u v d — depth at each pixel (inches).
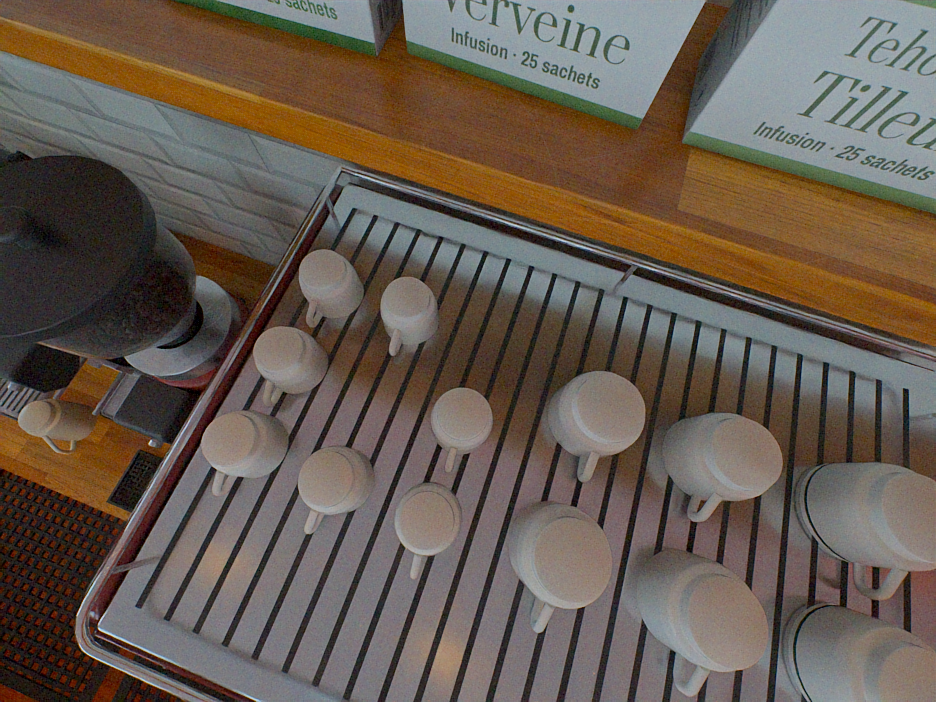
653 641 13.50
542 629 12.47
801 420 16.09
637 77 7.33
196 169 27.01
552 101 8.40
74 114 26.03
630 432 13.30
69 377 24.51
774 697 13.08
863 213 7.74
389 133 8.05
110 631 13.17
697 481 13.85
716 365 16.73
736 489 13.23
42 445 32.93
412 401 15.90
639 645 13.44
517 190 8.12
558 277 17.88
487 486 14.94
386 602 13.65
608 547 12.67
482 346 16.73
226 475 14.82
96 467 32.50
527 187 7.96
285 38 8.83
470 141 8.04
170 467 13.44
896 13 5.49
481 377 16.30
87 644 11.73
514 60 7.96
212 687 13.03
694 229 7.51
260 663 13.00
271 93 8.30
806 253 7.41
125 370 27.99
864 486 13.31
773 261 7.49
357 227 18.43
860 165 7.41
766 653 13.48
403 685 12.92
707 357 16.85
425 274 17.73
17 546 61.59
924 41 5.64
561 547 12.13
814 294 7.88
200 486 14.66
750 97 7.00
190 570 13.79
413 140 8.01
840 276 7.29
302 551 14.07
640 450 15.53
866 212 7.75
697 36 9.23
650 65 7.08
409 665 13.10
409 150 8.16
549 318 17.22
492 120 8.23
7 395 33.49
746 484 12.87
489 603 13.73
